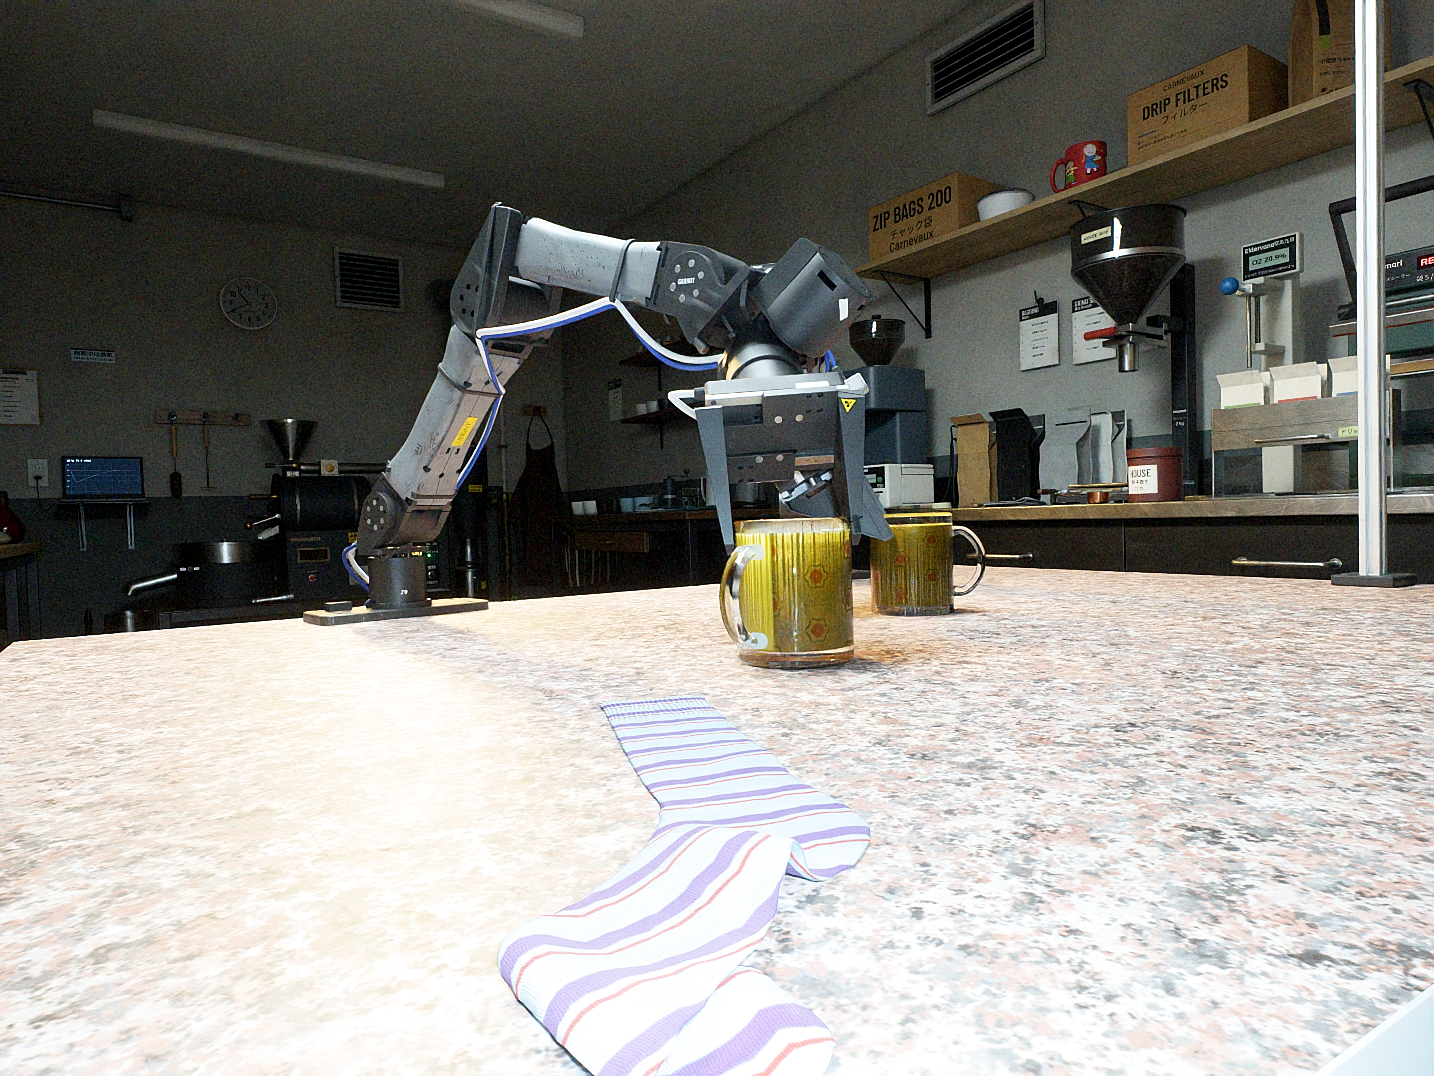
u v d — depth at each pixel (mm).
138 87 3017
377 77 2996
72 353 3923
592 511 3932
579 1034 161
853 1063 162
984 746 373
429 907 234
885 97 2978
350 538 4100
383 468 4328
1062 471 2204
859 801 308
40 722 483
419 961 205
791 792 312
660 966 184
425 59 2890
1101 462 2262
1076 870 244
